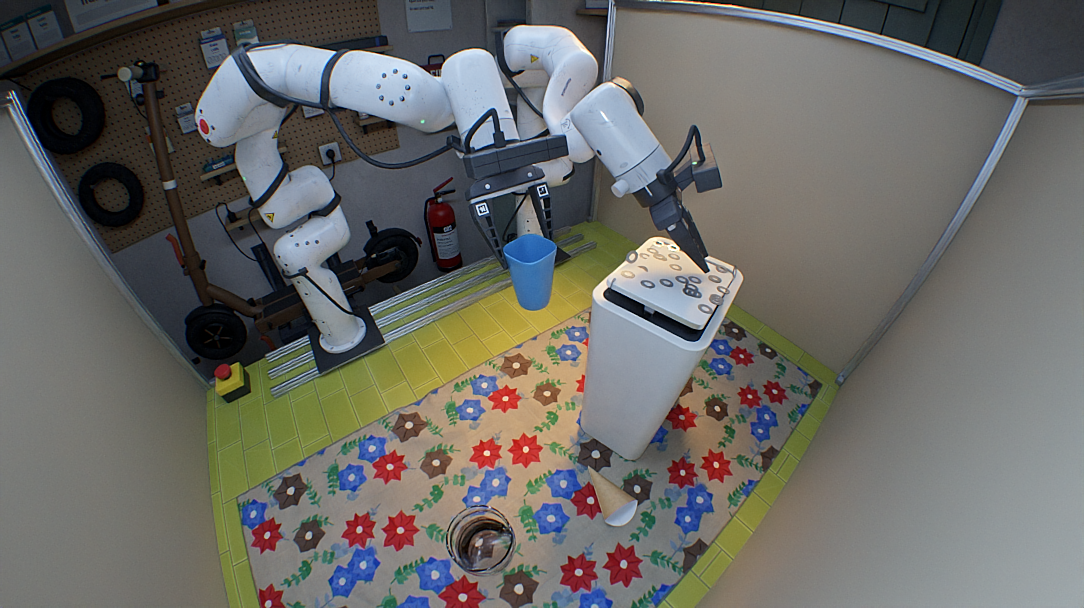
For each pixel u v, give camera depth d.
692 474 0.626
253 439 0.626
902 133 0.494
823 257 0.735
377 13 1.131
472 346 0.863
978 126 0.376
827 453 0.492
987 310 0.232
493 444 0.672
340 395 0.734
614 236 1.272
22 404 0.191
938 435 0.210
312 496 0.557
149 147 0.841
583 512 0.576
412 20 1.235
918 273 0.551
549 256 0.465
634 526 0.556
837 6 0.714
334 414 0.697
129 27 0.566
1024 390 0.131
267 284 1.448
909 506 0.186
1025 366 0.140
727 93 0.754
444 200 1.868
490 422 0.708
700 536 0.537
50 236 0.299
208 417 0.647
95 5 0.438
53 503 0.185
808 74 0.589
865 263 0.656
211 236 1.169
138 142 0.805
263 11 0.872
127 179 0.800
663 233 1.122
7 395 0.173
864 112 0.536
